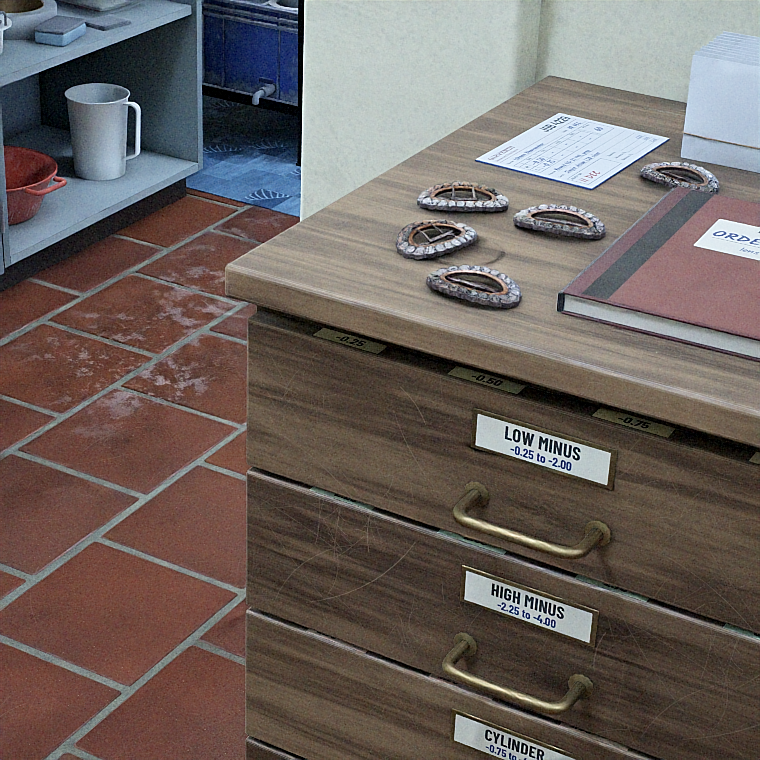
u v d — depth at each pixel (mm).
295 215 3738
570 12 1611
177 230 3647
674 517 1136
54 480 2742
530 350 1127
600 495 1158
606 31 1600
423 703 1309
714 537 1127
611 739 1233
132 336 3200
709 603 1148
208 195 3827
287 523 1307
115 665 2330
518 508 1196
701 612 1154
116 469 2779
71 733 2203
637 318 1153
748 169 1430
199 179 3902
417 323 1161
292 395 1257
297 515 1299
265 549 1329
